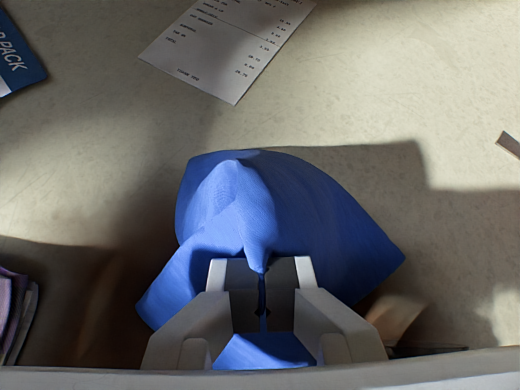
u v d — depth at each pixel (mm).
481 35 265
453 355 57
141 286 159
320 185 147
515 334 168
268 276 92
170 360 65
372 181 196
